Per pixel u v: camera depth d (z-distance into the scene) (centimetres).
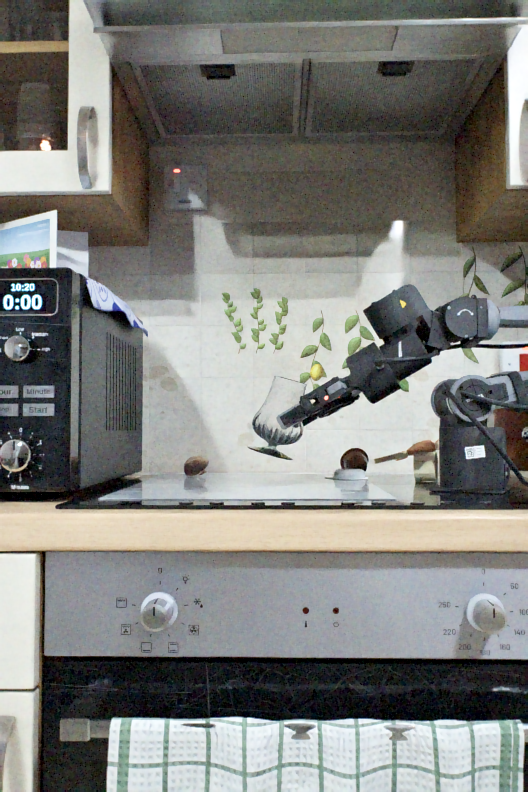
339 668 73.5
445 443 93.3
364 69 108.6
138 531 73.0
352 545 72.3
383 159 136.1
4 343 84.3
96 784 73.7
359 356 94.0
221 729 68.2
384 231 135.4
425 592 73.6
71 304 84.7
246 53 103.6
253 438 134.4
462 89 114.8
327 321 134.9
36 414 83.4
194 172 134.4
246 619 74.0
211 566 74.4
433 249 134.9
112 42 100.5
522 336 133.6
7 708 72.6
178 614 74.3
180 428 134.8
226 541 72.7
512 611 73.2
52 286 84.4
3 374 84.1
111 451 103.7
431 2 91.3
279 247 135.9
